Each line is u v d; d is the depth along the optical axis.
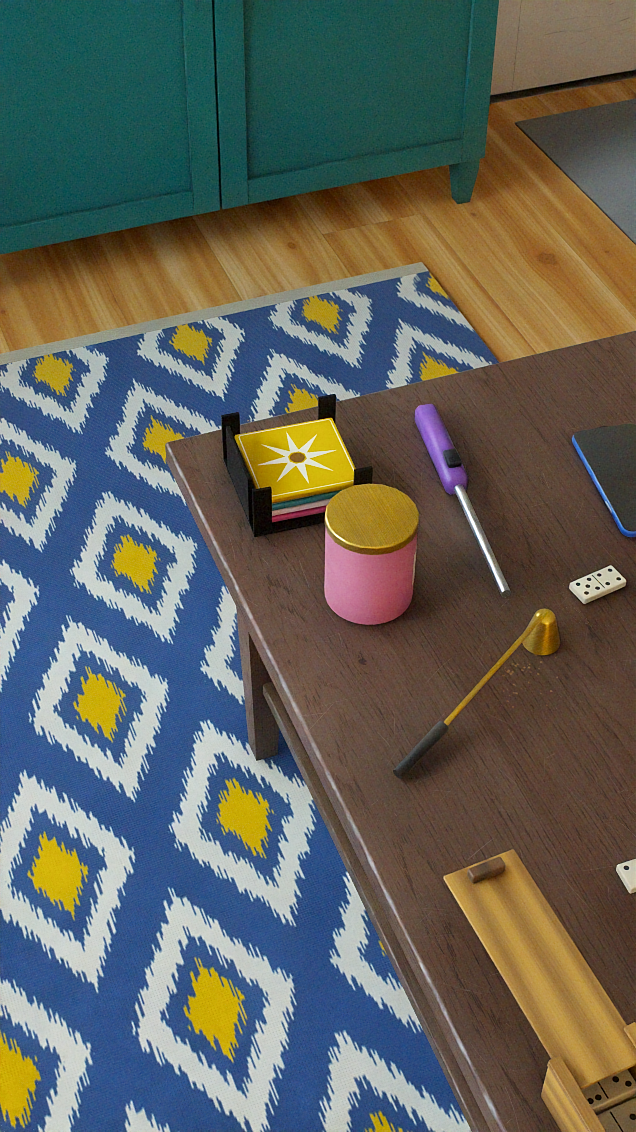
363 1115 1.495
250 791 1.775
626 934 1.137
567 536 1.443
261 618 1.364
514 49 2.900
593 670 1.324
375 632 1.353
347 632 1.353
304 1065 1.533
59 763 1.801
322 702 1.295
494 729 1.276
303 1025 1.564
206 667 1.910
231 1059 1.536
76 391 2.298
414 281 2.512
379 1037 1.555
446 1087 1.517
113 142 2.337
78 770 1.794
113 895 1.673
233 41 2.288
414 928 1.140
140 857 1.709
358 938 1.638
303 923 1.650
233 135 2.398
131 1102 1.502
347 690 1.305
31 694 1.876
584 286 2.516
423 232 2.625
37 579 2.016
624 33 2.968
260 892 1.678
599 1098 1.023
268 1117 1.493
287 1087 1.515
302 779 1.788
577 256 2.578
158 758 1.808
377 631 1.354
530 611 1.373
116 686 1.887
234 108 2.366
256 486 1.435
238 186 2.465
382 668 1.323
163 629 1.955
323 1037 1.555
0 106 2.228
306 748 1.285
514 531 1.447
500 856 1.129
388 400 1.585
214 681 1.894
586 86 3.009
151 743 1.824
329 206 2.682
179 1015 1.571
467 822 1.209
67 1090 1.510
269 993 1.590
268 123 2.416
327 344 2.387
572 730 1.276
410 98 2.482
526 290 2.505
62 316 2.442
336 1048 1.546
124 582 2.014
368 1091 1.513
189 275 2.527
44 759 1.805
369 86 2.438
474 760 1.253
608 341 1.661
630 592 1.391
